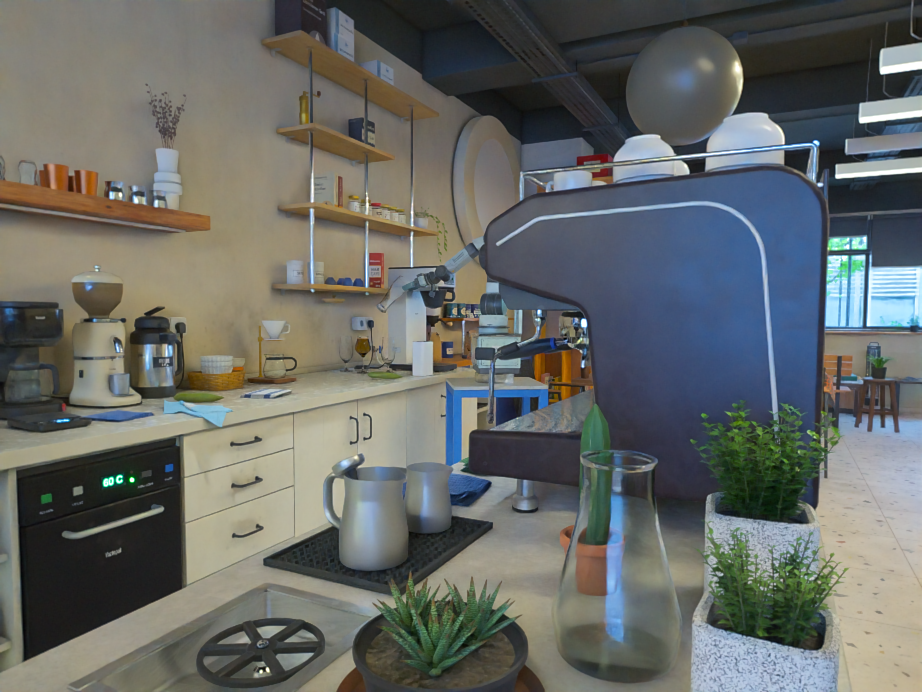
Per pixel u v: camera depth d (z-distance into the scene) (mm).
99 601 1733
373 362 4101
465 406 3750
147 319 2426
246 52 3073
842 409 8007
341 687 537
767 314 818
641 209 882
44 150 2246
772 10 3560
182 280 2783
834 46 4763
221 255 2973
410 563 814
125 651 614
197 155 2834
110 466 1750
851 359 6678
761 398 829
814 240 793
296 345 3456
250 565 825
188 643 648
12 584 1551
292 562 825
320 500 2570
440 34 4484
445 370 3706
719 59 1746
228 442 2126
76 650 615
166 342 2453
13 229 2163
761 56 4952
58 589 1632
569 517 1026
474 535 913
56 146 2283
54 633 1626
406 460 3166
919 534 3571
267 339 2988
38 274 2241
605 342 917
